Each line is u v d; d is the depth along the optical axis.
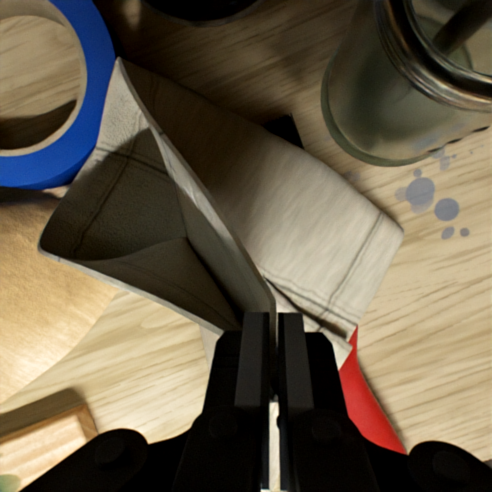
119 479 0.071
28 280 0.232
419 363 0.244
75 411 0.245
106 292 0.250
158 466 0.079
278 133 0.228
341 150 0.242
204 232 0.186
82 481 0.071
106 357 0.255
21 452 0.243
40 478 0.072
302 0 0.240
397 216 0.242
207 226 0.176
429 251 0.241
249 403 0.086
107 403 0.256
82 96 0.224
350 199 0.220
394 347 0.245
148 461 0.076
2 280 0.224
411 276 0.243
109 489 0.070
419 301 0.243
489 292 0.241
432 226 0.241
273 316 0.127
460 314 0.242
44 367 0.252
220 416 0.080
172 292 0.158
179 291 0.162
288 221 0.221
